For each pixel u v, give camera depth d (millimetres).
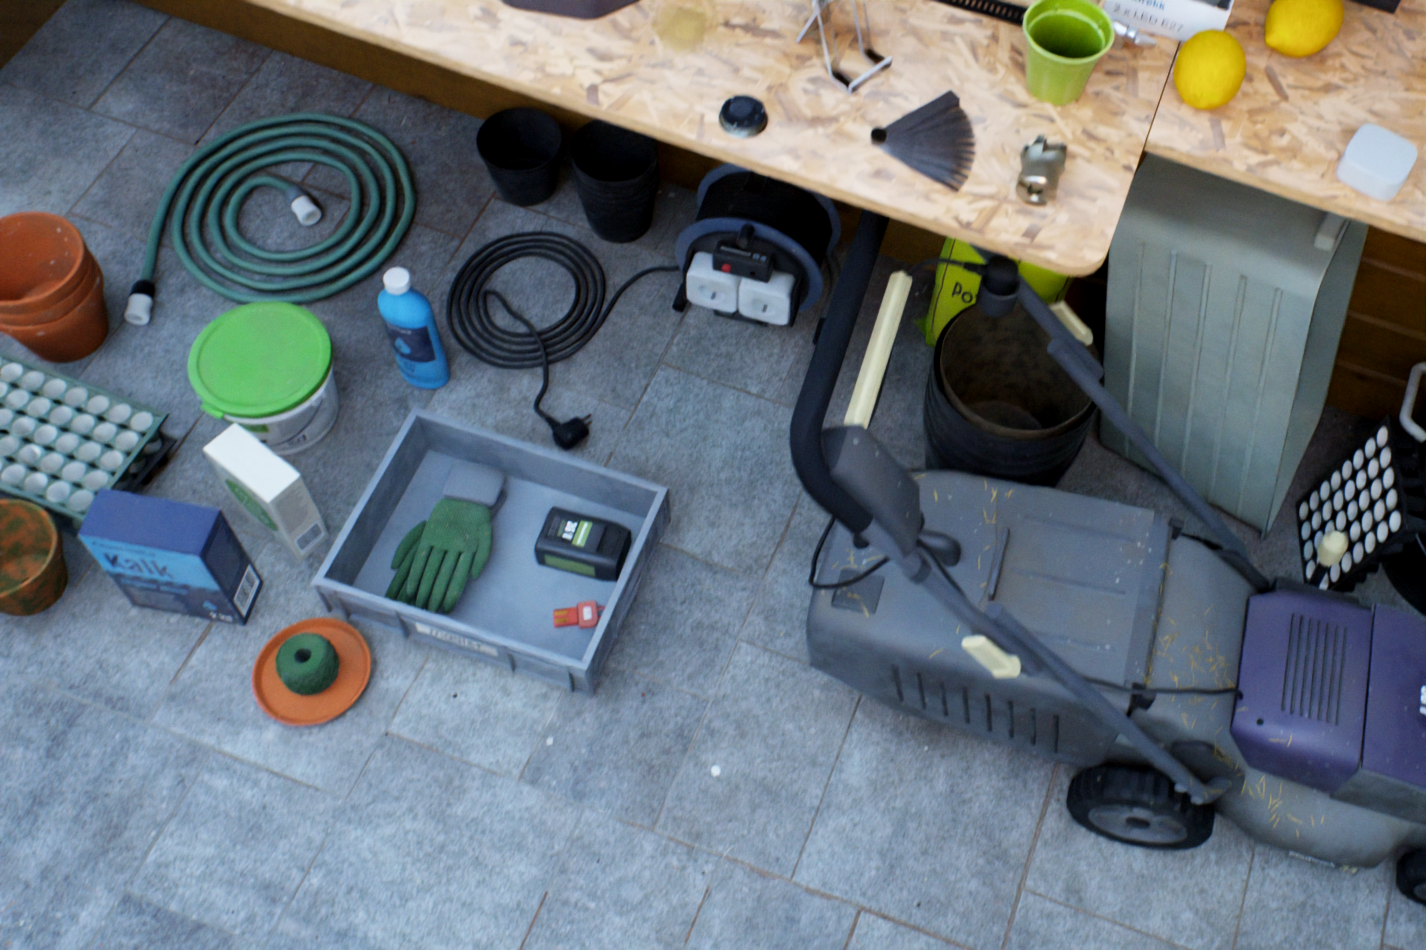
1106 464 2519
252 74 2744
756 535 2376
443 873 2054
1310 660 2058
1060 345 1902
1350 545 2329
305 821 2069
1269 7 1750
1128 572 2023
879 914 2093
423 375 2405
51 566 2104
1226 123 1645
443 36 1579
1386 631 2093
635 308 2574
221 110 2692
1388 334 2430
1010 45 1669
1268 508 2348
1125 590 2008
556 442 2407
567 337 2519
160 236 2524
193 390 2394
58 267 2371
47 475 2187
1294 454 2537
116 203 2562
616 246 2637
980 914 2109
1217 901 2157
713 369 2527
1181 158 1625
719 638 2278
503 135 2654
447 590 2210
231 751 2106
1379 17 1763
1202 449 2358
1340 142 1650
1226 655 2070
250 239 2556
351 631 2202
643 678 2231
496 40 1585
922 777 2202
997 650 1674
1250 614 2110
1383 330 2426
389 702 2169
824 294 2635
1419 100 1698
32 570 2201
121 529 2017
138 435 2237
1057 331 1907
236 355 2262
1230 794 2081
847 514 1521
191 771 2086
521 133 2668
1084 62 1552
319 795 2089
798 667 2268
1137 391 2347
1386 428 2278
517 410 2443
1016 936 2098
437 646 2207
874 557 2034
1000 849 2160
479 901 2040
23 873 1992
